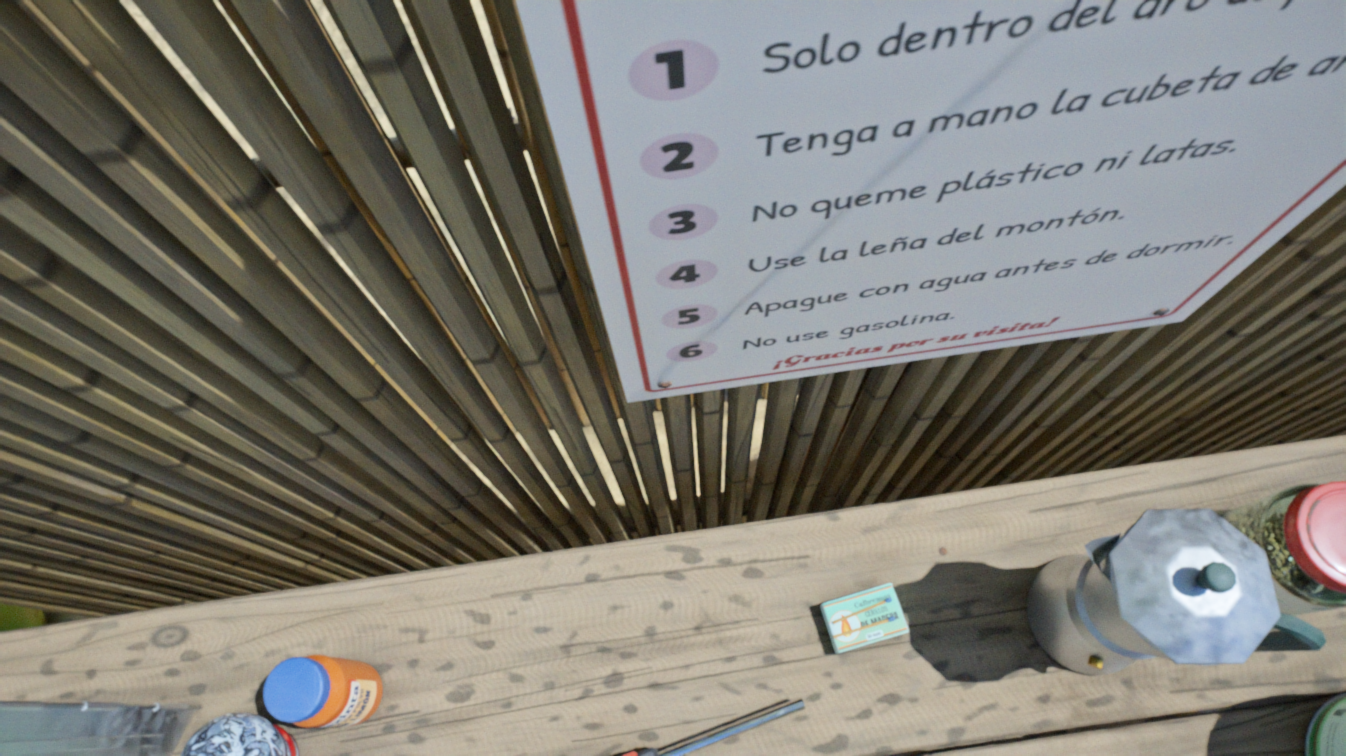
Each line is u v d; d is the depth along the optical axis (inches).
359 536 34.08
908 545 28.96
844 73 11.47
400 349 19.88
